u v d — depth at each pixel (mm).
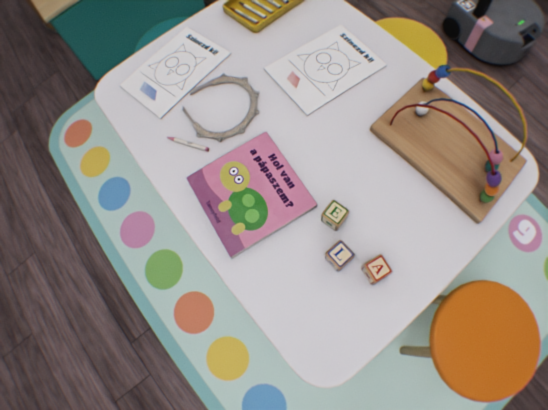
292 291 542
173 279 1089
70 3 1049
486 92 1238
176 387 979
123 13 1216
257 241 561
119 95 699
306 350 511
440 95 621
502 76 1259
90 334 1047
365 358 501
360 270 545
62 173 1254
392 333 509
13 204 1230
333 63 678
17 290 1113
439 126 599
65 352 1031
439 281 529
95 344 1035
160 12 1323
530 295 982
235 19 738
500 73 1264
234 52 712
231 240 563
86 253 1140
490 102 1222
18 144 1325
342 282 541
